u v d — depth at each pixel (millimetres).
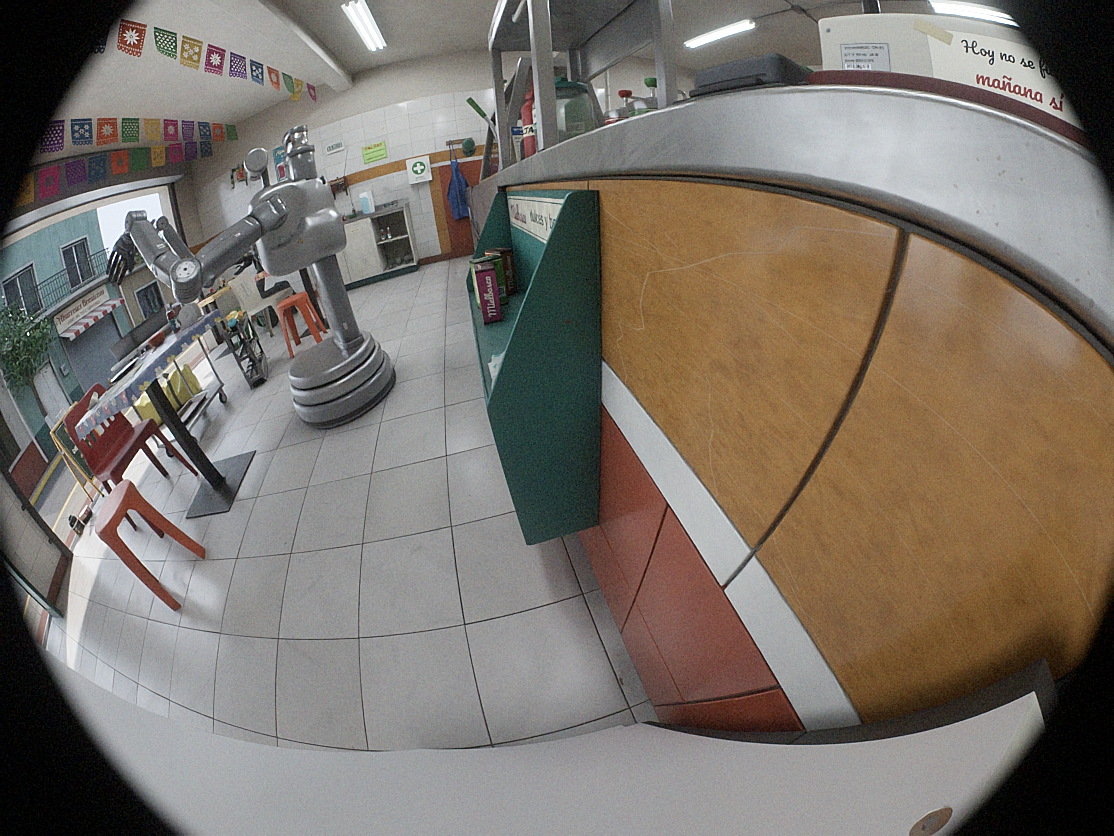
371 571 803
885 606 79
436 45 2217
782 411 143
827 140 61
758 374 155
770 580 164
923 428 69
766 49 2008
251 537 834
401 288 3242
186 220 1998
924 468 68
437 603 740
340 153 2831
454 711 505
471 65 2699
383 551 863
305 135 820
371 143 2922
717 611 230
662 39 286
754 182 138
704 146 114
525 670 601
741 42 2030
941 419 61
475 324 671
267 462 1172
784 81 89
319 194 980
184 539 634
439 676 576
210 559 706
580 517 575
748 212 129
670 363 243
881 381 85
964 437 52
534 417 408
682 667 320
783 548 151
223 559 727
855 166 56
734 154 101
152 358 564
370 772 147
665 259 212
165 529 549
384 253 3793
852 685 84
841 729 59
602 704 525
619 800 85
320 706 438
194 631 447
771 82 93
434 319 2342
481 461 1170
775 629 157
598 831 54
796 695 127
